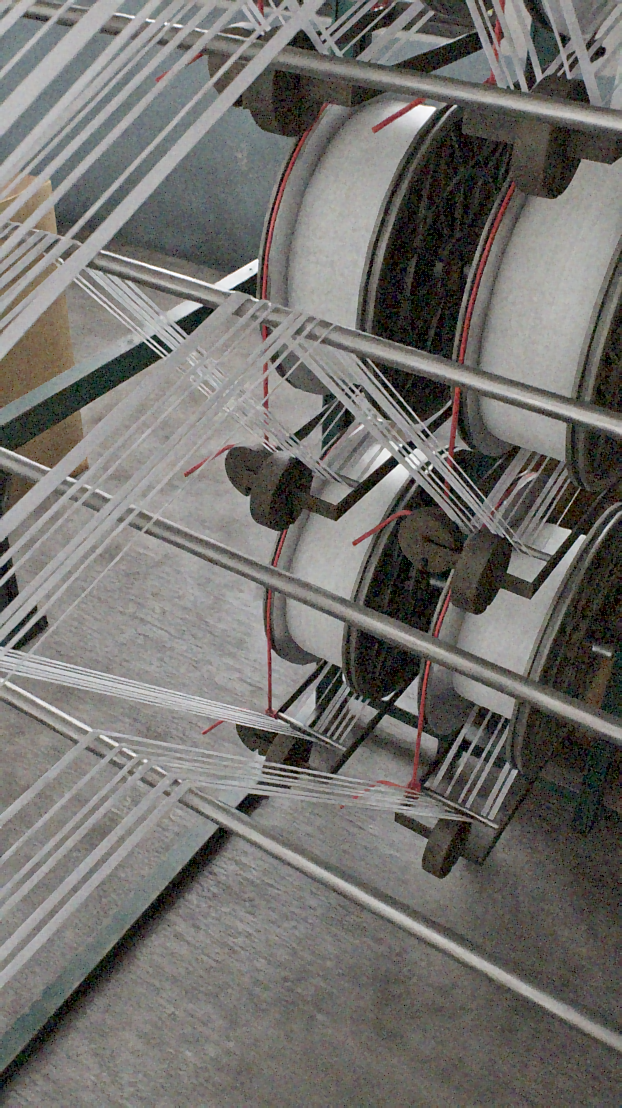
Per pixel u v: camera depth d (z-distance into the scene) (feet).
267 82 3.733
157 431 10.635
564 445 4.454
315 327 2.477
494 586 4.638
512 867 6.780
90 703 7.807
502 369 4.317
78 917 6.461
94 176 13.901
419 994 6.115
